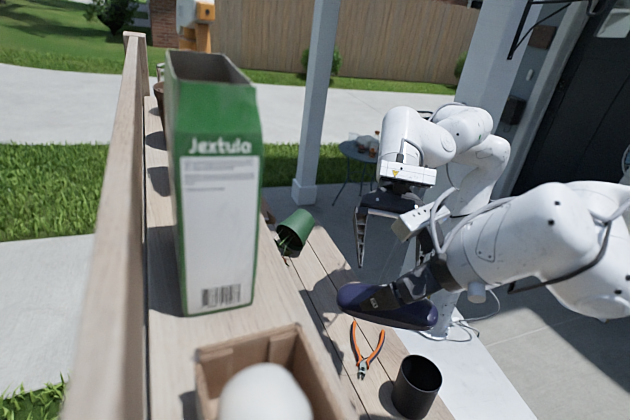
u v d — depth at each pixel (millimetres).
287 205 3225
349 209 3330
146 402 274
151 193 483
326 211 3236
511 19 1245
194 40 415
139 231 306
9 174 2912
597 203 387
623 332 2451
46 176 2917
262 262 395
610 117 3008
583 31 3145
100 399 128
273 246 422
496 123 1458
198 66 331
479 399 1004
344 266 1084
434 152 684
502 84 1371
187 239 278
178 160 246
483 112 871
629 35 2904
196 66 331
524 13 1248
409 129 654
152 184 503
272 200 3262
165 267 367
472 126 805
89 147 3580
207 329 310
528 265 360
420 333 1171
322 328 869
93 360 140
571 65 3235
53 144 3532
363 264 2653
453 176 1521
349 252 2755
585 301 363
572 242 327
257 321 325
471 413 965
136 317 215
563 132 3344
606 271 341
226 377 249
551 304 2584
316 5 2612
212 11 370
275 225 1218
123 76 492
